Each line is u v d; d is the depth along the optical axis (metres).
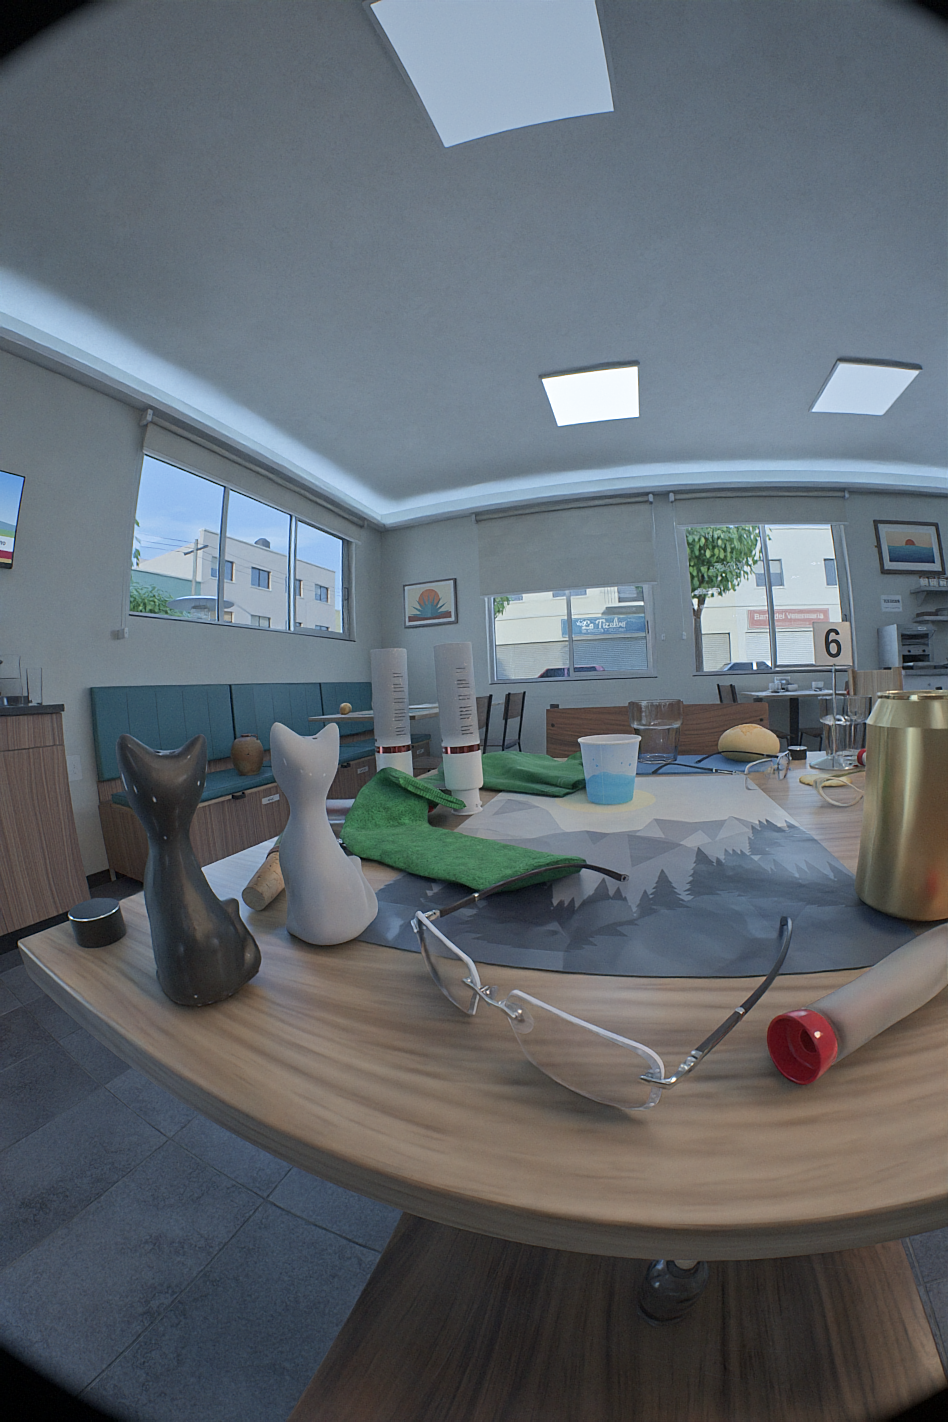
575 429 2.946
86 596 1.661
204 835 1.795
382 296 1.588
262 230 1.079
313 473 3.337
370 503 4.110
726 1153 0.078
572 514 3.858
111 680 1.816
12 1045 0.596
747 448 3.048
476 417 2.760
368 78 0.552
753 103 0.561
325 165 0.856
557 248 1.355
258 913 0.230
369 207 1.081
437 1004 0.159
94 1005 0.125
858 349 1.676
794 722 3.075
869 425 2.395
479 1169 0.083
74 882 1.246
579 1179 0.078
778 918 0.197
